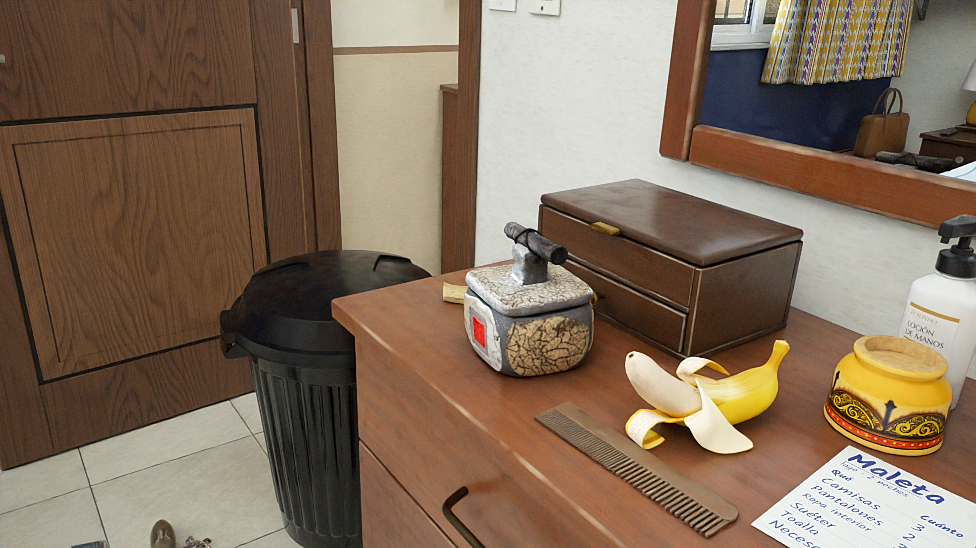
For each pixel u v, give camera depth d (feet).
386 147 7.864
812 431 2.020
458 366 2.288
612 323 2.592
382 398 2.665
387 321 2.567
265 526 5.586
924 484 1.817
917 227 2.448
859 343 2.016
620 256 2.493
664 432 1.990
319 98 6.923
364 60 7.401
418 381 2.252
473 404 2.088
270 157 6.657
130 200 6.021
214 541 5.427
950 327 2.049
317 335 4.485
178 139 6.108
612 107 3.477
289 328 4.514
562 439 1.944
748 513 1.698
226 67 6.169
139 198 6.060
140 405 6.622
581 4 3.516
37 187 5.578
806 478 1.827
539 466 1.833
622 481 1.790
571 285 2.245
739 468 1.854
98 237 5.957
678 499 1.718
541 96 3.885
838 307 2.731
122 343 6.346
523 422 2.012
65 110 5.534
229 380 7.105
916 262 2.472
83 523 5.565
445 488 2.382
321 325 4.484
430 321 2.578
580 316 2.207
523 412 2.058
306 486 5.056
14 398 5.943
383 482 2.813
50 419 6.170
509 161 4.227
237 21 6.111
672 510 1.682
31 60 5.307
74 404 6.254
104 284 6.100
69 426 6.286
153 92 5.876
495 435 1.952
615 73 3.420
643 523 1.654
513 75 4.046
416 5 7.532
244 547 5.380
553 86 3.792
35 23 5.255
